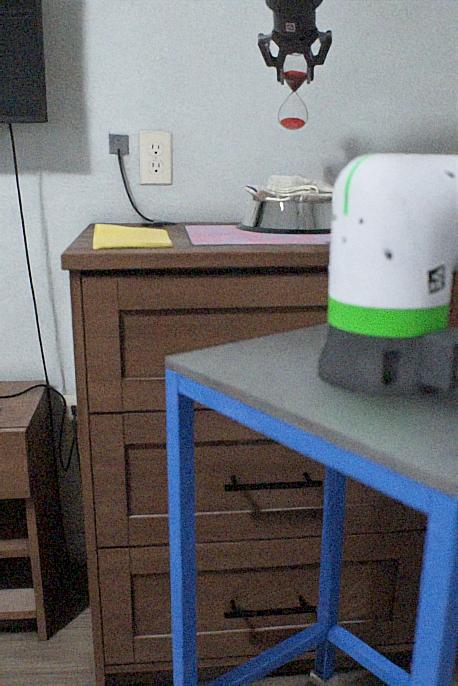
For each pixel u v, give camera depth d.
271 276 1.075
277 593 1.244
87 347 1.074
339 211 0.720
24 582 1.491
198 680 1.313
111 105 1.423
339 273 0.733
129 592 1.201
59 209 1.468
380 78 1.466
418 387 0.717
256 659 1.094
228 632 1.249
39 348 1.545
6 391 1.476
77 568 1.675
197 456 1.153
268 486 1.125
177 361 0.840
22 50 1.273
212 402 0.792
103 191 1.468
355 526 1.215
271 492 1.187
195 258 1.043
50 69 1.390
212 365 0.825
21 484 1.295
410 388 0.715
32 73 1.286
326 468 1.104
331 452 0.643
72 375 1.571
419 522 1.227
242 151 1.477
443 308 0.726
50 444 1.548
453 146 1.523
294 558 1.219
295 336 0.958
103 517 1.156
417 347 0.710
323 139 1.488
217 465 1.162
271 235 1.250
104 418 1.109
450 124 1.509
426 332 0.715
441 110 1.498
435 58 1.467
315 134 1.484
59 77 1.397
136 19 1.383
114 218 1.486
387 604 1.278
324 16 1.420
